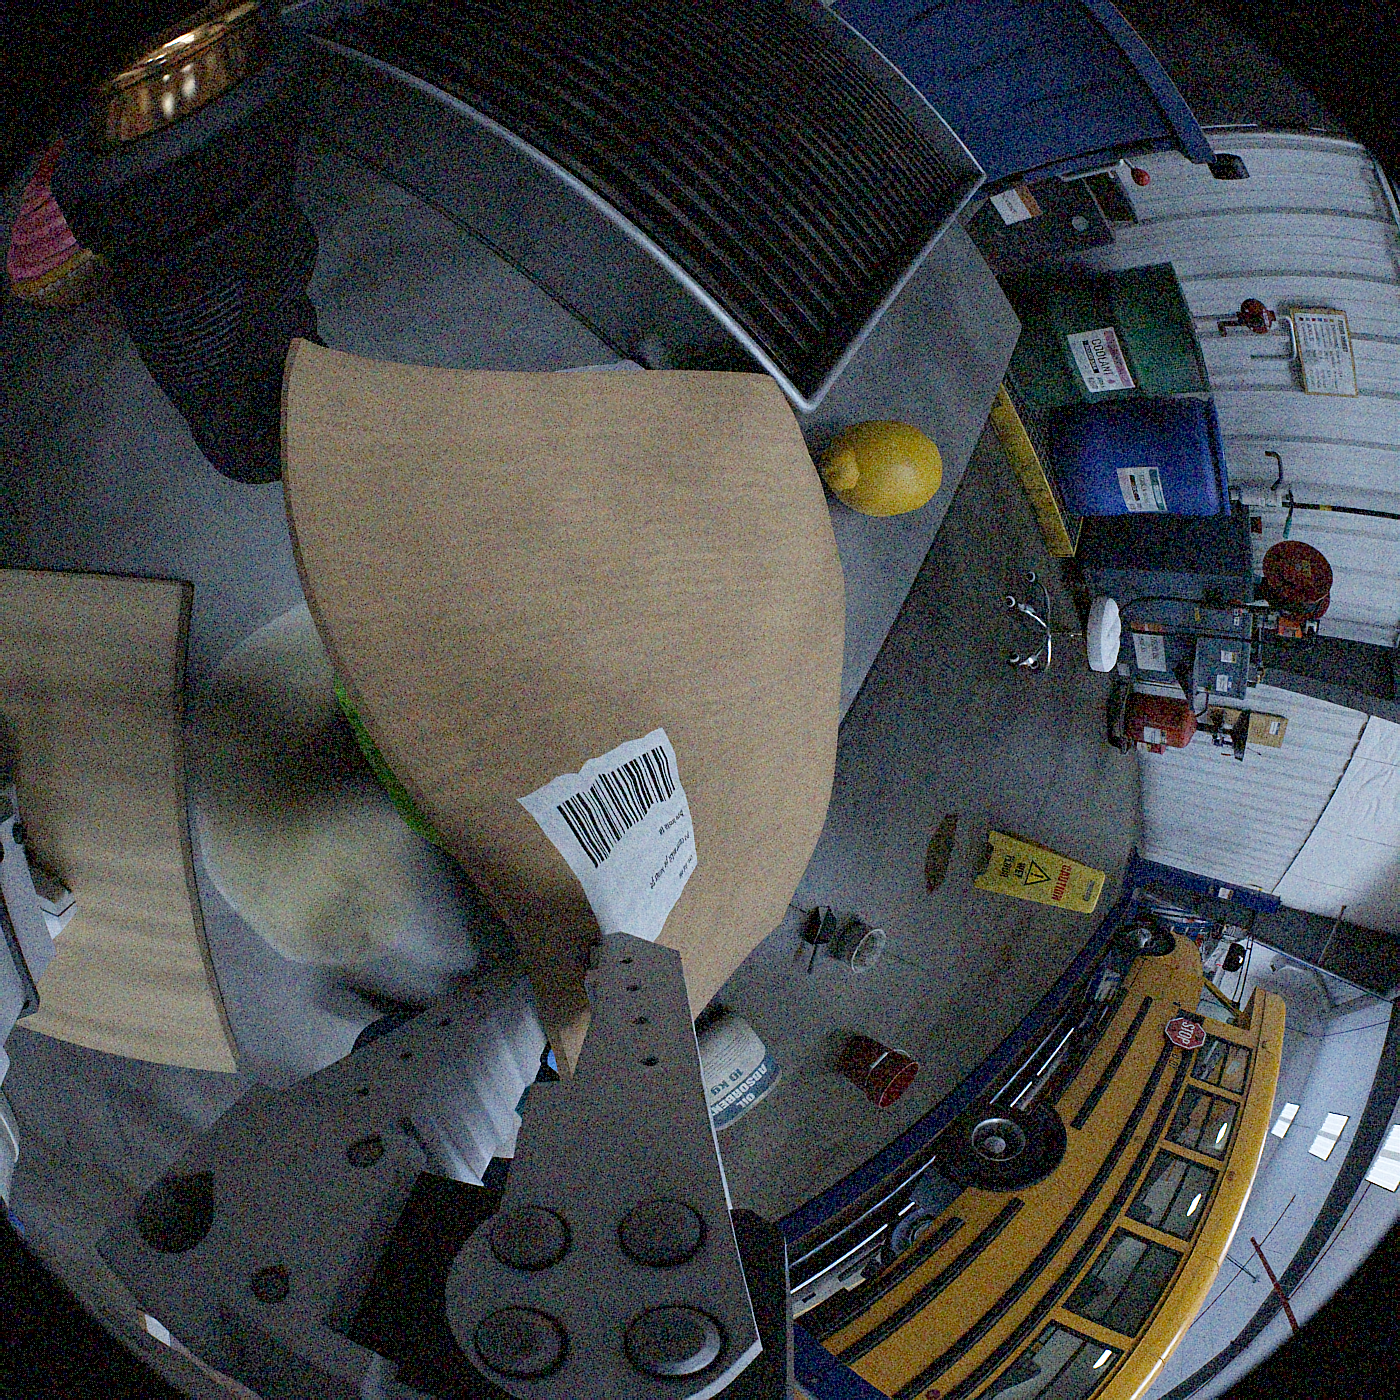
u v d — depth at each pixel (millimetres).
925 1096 2757
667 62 118
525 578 134
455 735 95
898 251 209
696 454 155
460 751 93
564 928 90
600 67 111
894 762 1784
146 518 98
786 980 1660
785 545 180
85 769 85
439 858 171
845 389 245
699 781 179
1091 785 3394
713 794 190
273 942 137
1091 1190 1746
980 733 2124
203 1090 113
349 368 90
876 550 270
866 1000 1985
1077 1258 1277
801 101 162
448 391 115
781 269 177
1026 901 2916
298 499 81
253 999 131
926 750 1890
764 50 139
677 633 168
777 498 170
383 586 97
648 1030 64
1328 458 1119
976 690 2052
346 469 93
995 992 2985
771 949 1589
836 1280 3477
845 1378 764
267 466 109
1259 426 1383
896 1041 2254
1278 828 3448
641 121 124
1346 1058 2953
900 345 266
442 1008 72
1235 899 3956
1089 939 4741
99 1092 75
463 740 96
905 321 267
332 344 122
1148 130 148
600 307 156
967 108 255
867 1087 1800
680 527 162
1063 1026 5376
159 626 99
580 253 133
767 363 150
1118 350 1290
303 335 78
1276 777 3043
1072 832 3274
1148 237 1080
